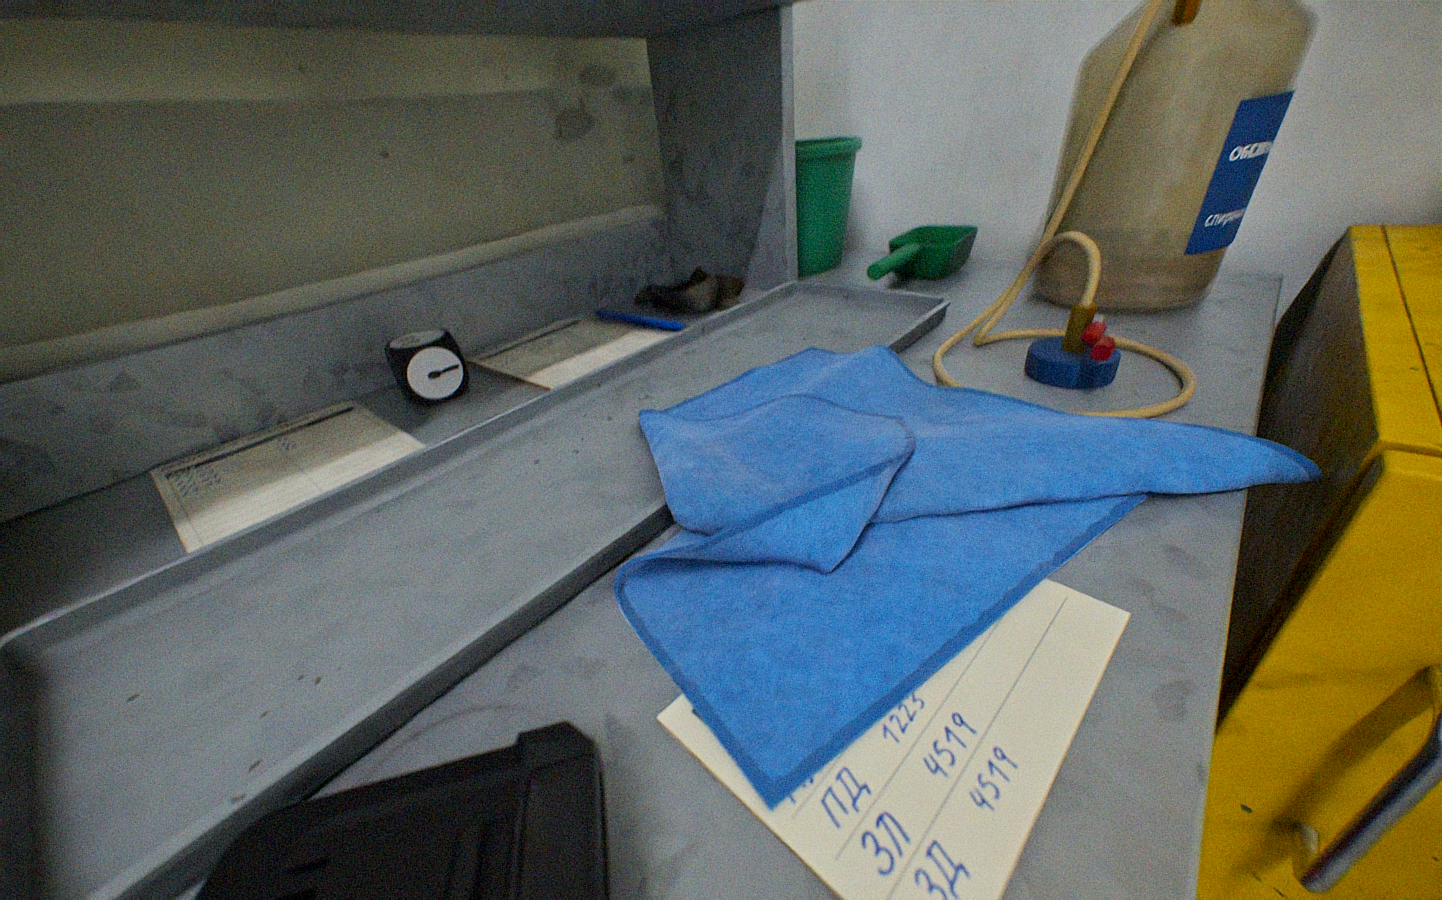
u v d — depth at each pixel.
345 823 0.138
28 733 0.213
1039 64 0.582
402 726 0.203
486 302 0.553
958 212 0.693
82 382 0.368
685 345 0.498
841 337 0.489
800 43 0.727
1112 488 0.259
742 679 0.200
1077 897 0.143
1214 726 0.177
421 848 0.130
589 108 0.607
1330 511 0.251
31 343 0.367
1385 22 0.444
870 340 0.476
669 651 0.217
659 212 0.721
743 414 0.357
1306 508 0.286
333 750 0.184
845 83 0.713
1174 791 0.161
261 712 0.212
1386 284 0.366
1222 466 0.264
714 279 0.601
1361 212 0.492
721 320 0.526
